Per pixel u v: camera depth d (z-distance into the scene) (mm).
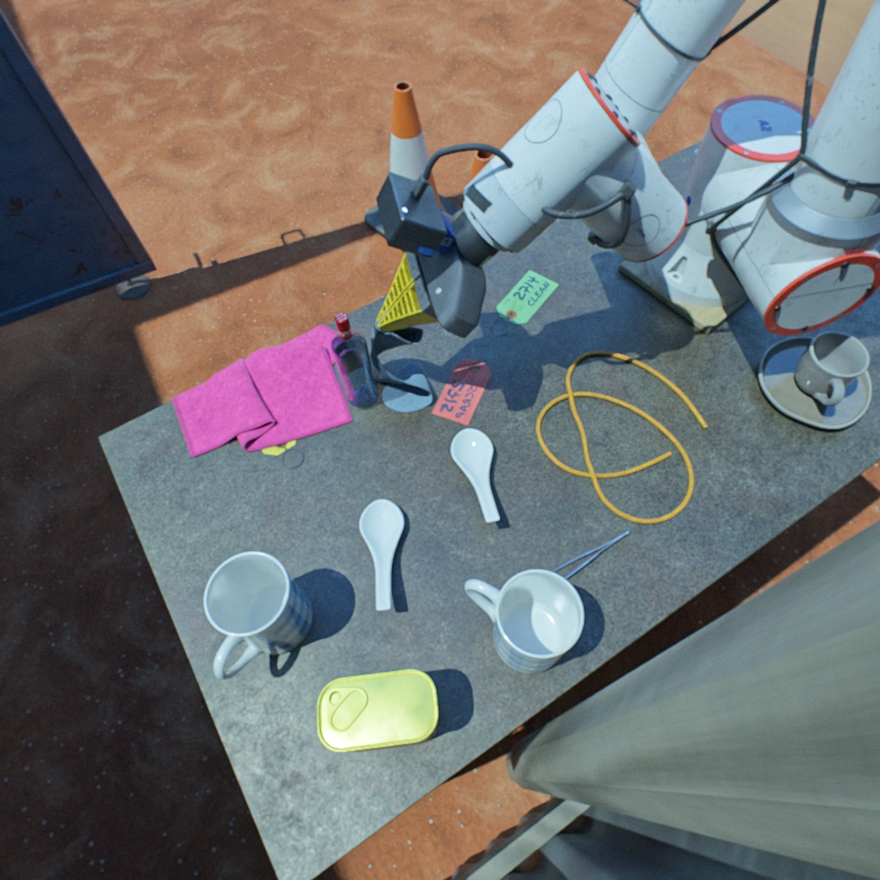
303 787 563
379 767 570
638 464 717
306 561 669
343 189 2172
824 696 144
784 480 702
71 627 1439
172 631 1428
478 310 579
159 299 1938
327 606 645
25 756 1307
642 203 549
